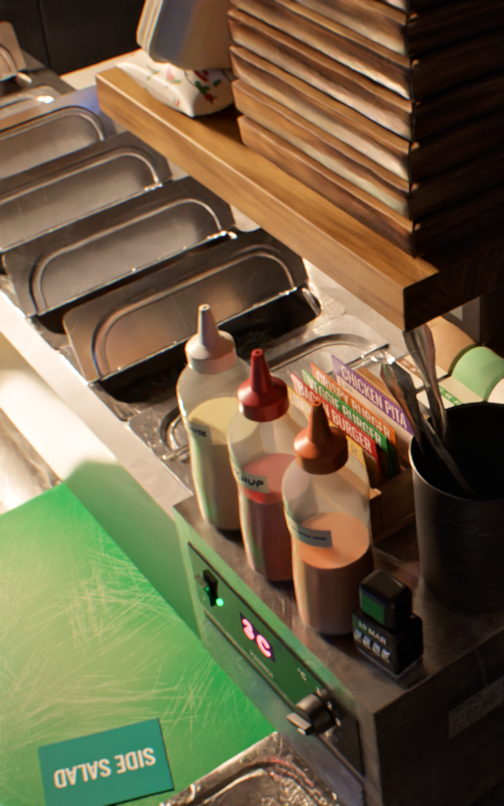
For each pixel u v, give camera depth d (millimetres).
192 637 1514
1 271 1808
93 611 1540
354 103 1015
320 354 1552
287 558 1212
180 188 1695
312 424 1057
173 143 1269
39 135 1869
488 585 1188
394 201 1029
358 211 1081
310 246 1138
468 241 1101
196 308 1560
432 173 1014
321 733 1212
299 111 1084
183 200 1695
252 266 1598
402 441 1293
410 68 938
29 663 1477
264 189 1164
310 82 1052
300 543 1148
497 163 1058
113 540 1630
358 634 1140
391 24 924
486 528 1136
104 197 1787
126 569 1593
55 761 1373
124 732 1406
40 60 3575
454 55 958
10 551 1611
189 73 1248
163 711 1432
